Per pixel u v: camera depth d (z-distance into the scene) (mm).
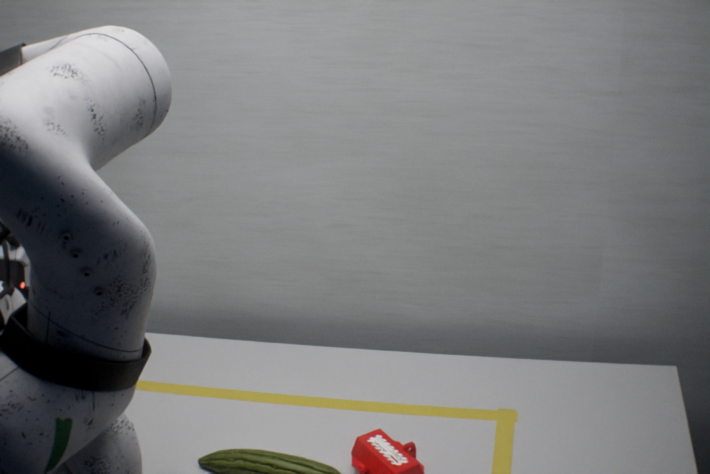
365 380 1414
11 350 633
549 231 1424
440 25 1316
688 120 1323
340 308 1527
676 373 1405
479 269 1466
